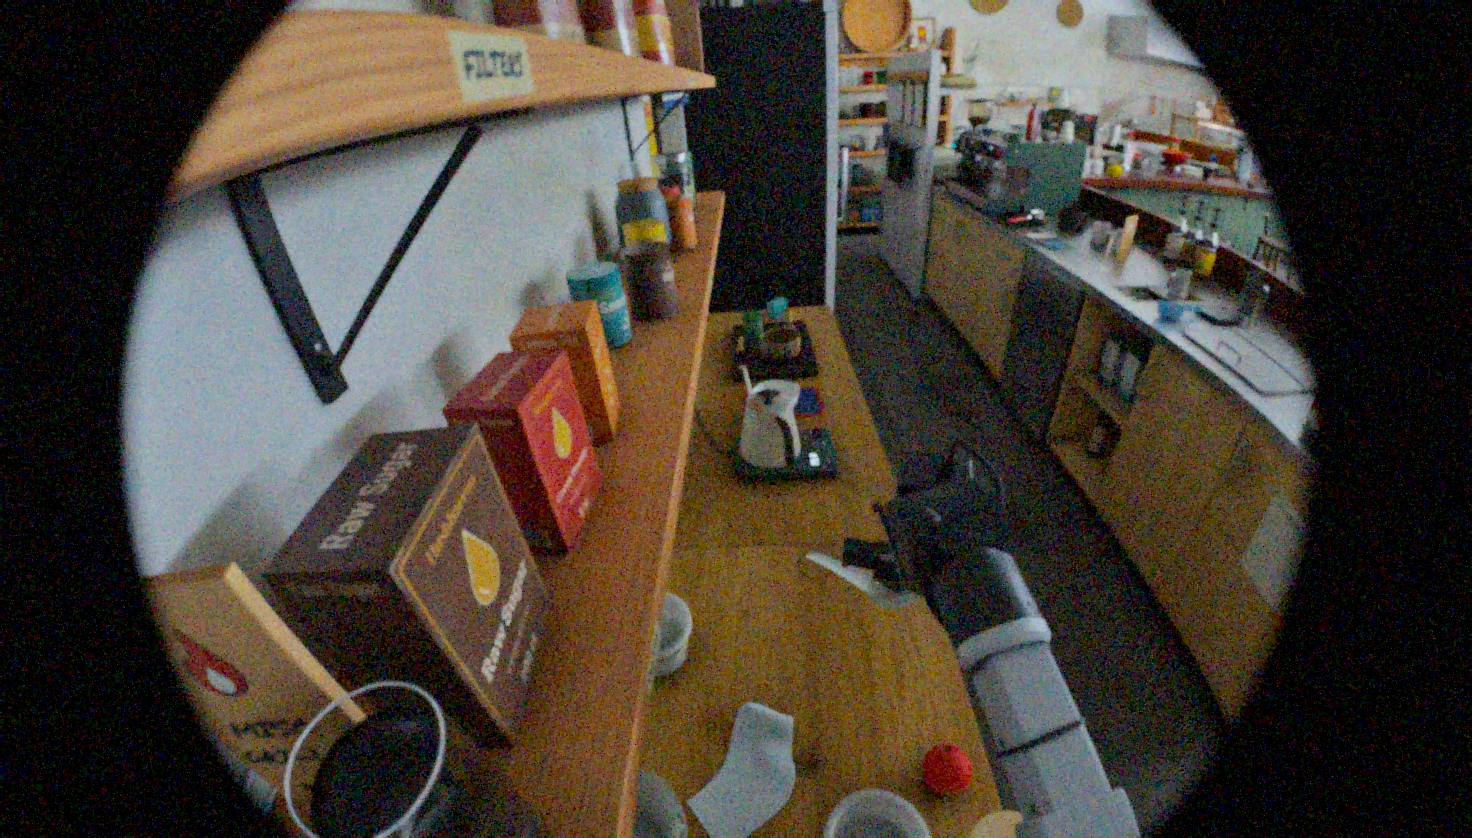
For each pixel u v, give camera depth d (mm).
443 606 239
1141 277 1993
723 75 2514
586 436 457
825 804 625
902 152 3957
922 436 2736
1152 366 1664
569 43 239
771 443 1123
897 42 4963
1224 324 1601
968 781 592
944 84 3406
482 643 271
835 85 2516
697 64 1273
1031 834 236
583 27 601
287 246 322
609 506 464
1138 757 1326
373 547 215
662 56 991
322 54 88
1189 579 1499
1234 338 1490
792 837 596
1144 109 5844
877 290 4520
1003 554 325
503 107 173
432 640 230
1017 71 5793
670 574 967
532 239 738
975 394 3022
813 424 1328
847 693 748
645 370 678
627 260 770
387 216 428
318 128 90
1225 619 1322
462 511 267
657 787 561
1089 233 2538
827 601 886
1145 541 1729
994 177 3212
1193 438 1483
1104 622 1723
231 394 278
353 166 384
